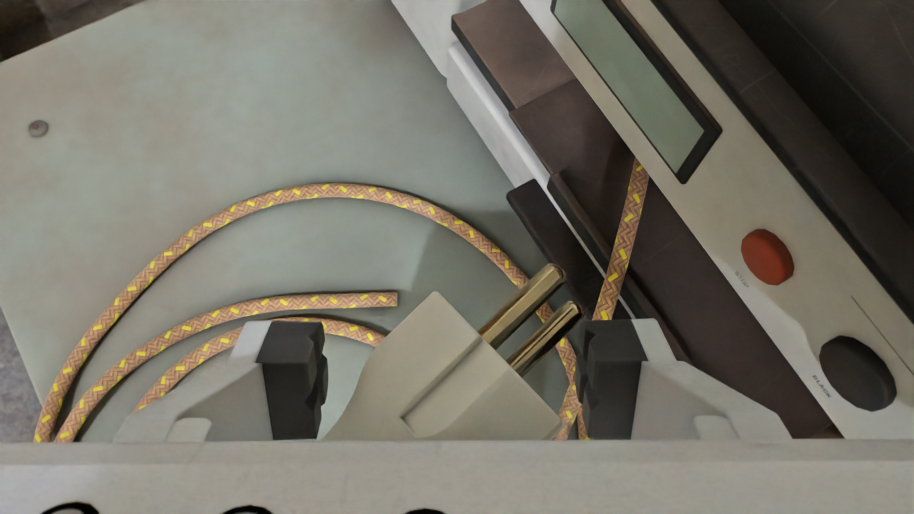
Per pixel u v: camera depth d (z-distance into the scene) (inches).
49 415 10.36
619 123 7.65
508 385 4.87
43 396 10.71
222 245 11.53
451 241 11.62
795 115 5.13
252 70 12.57
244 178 11.91
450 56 11.02
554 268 5.18
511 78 10.32
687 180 7.00
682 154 6.77
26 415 39.32
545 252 10.05
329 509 3.47
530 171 10.41
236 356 5.24
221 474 3.68
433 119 12.33
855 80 4.72
